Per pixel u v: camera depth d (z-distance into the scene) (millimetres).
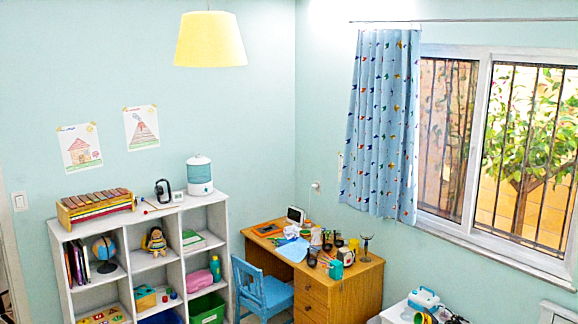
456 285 2668
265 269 3719
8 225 2484
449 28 2407
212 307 3384
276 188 3653
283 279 3877
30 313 2663
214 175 3258
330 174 3389
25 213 2536
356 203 2984
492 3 2202
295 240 3324
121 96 2721
